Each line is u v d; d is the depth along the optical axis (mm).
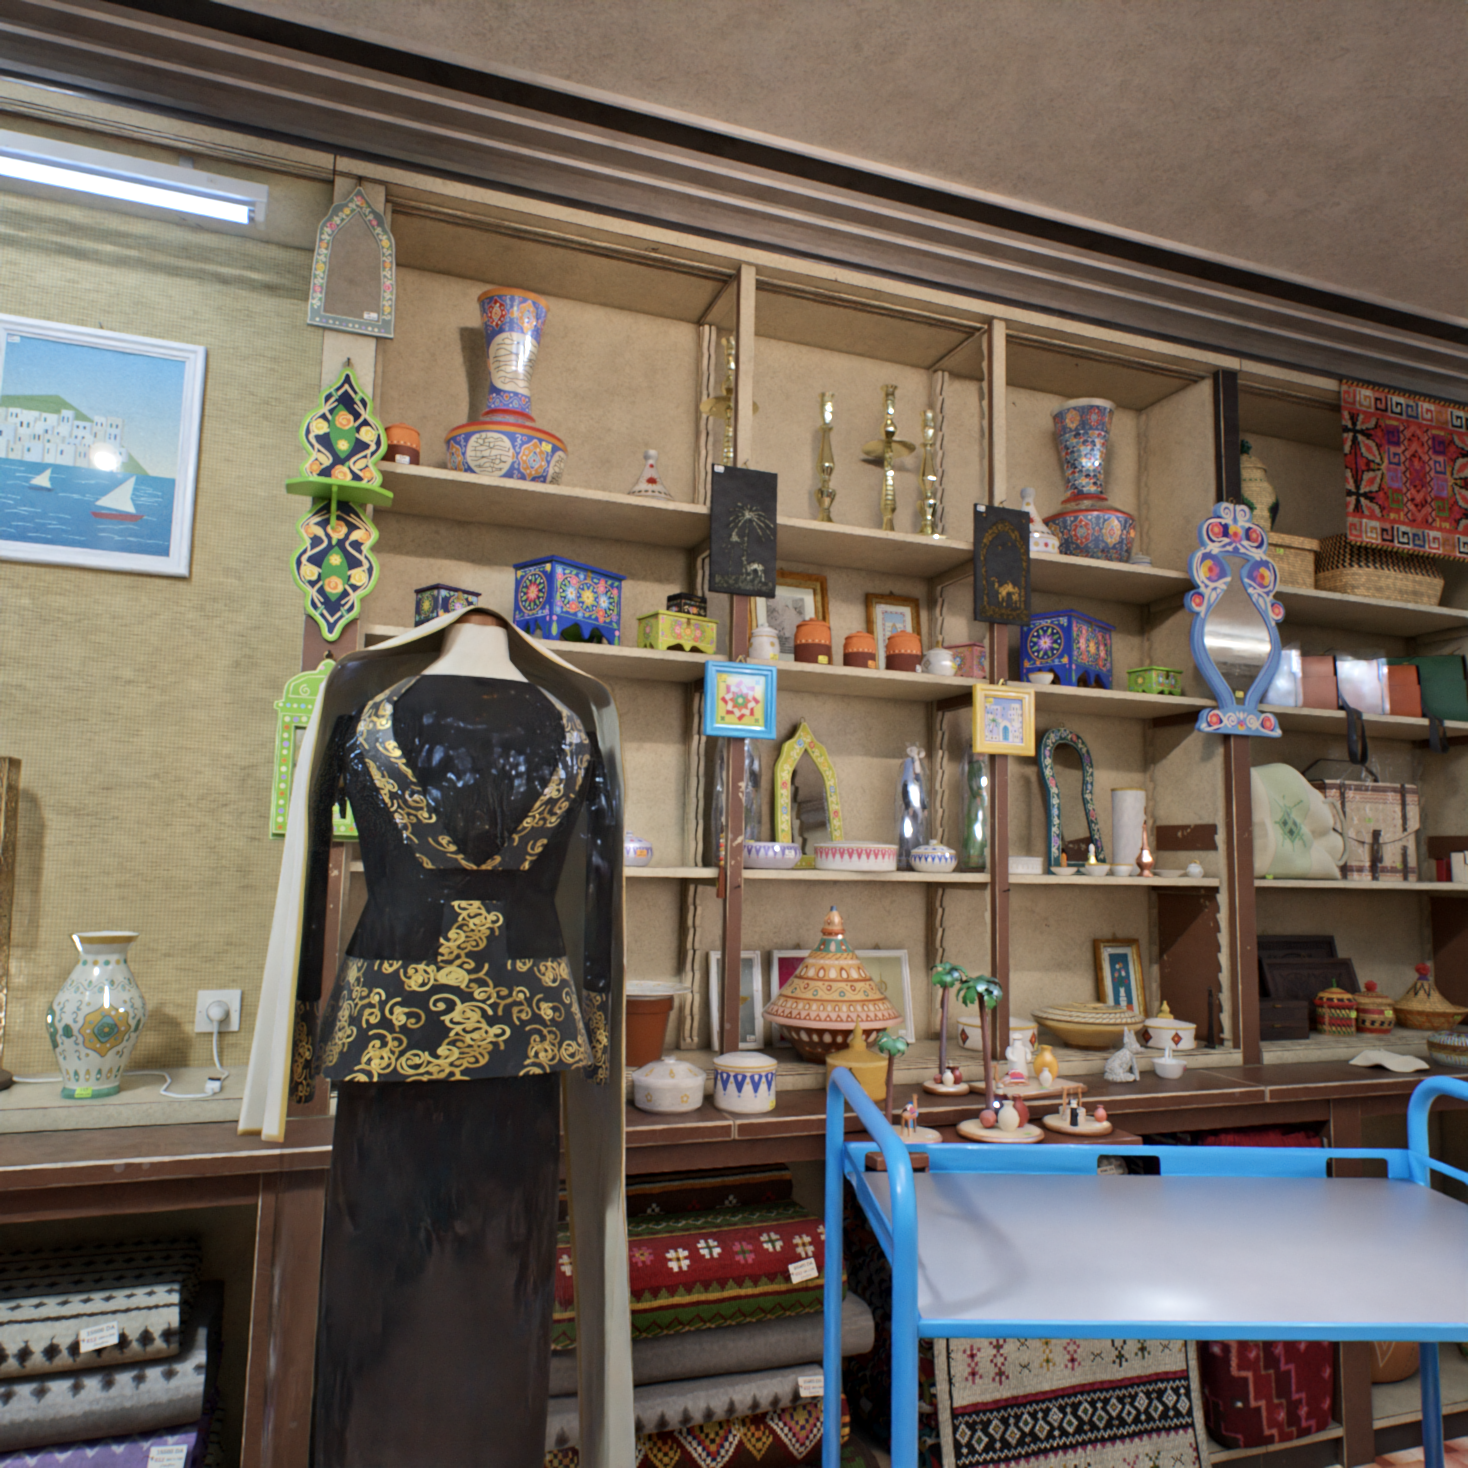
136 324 2307
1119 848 2805
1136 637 3114
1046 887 2925
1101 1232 1330
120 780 2210
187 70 2119
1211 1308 1107
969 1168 1578
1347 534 2991
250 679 2312
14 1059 2100
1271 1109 2489
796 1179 2604
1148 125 2295
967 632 2921
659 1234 2031
